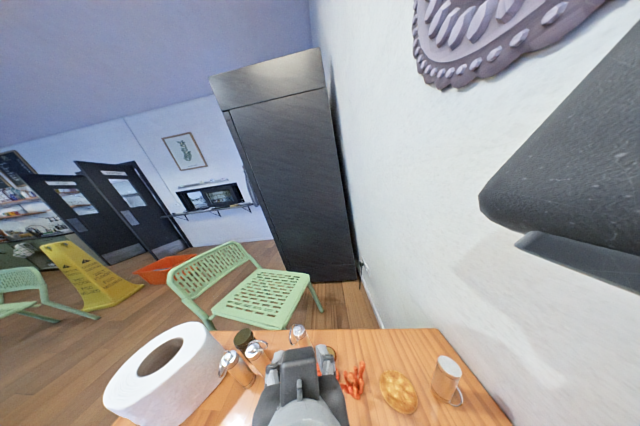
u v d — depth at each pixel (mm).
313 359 90
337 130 932
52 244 1182
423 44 163
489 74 116
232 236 2637
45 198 1989
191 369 201
